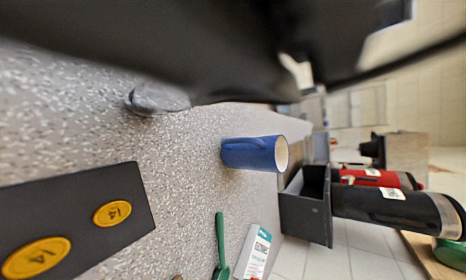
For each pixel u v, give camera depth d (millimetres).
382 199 421
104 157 129
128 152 144
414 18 2198
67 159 111
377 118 2602
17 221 88
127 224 134
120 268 135
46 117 104
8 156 91
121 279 135
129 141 146
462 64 2045
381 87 2339
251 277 284
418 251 438
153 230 153
